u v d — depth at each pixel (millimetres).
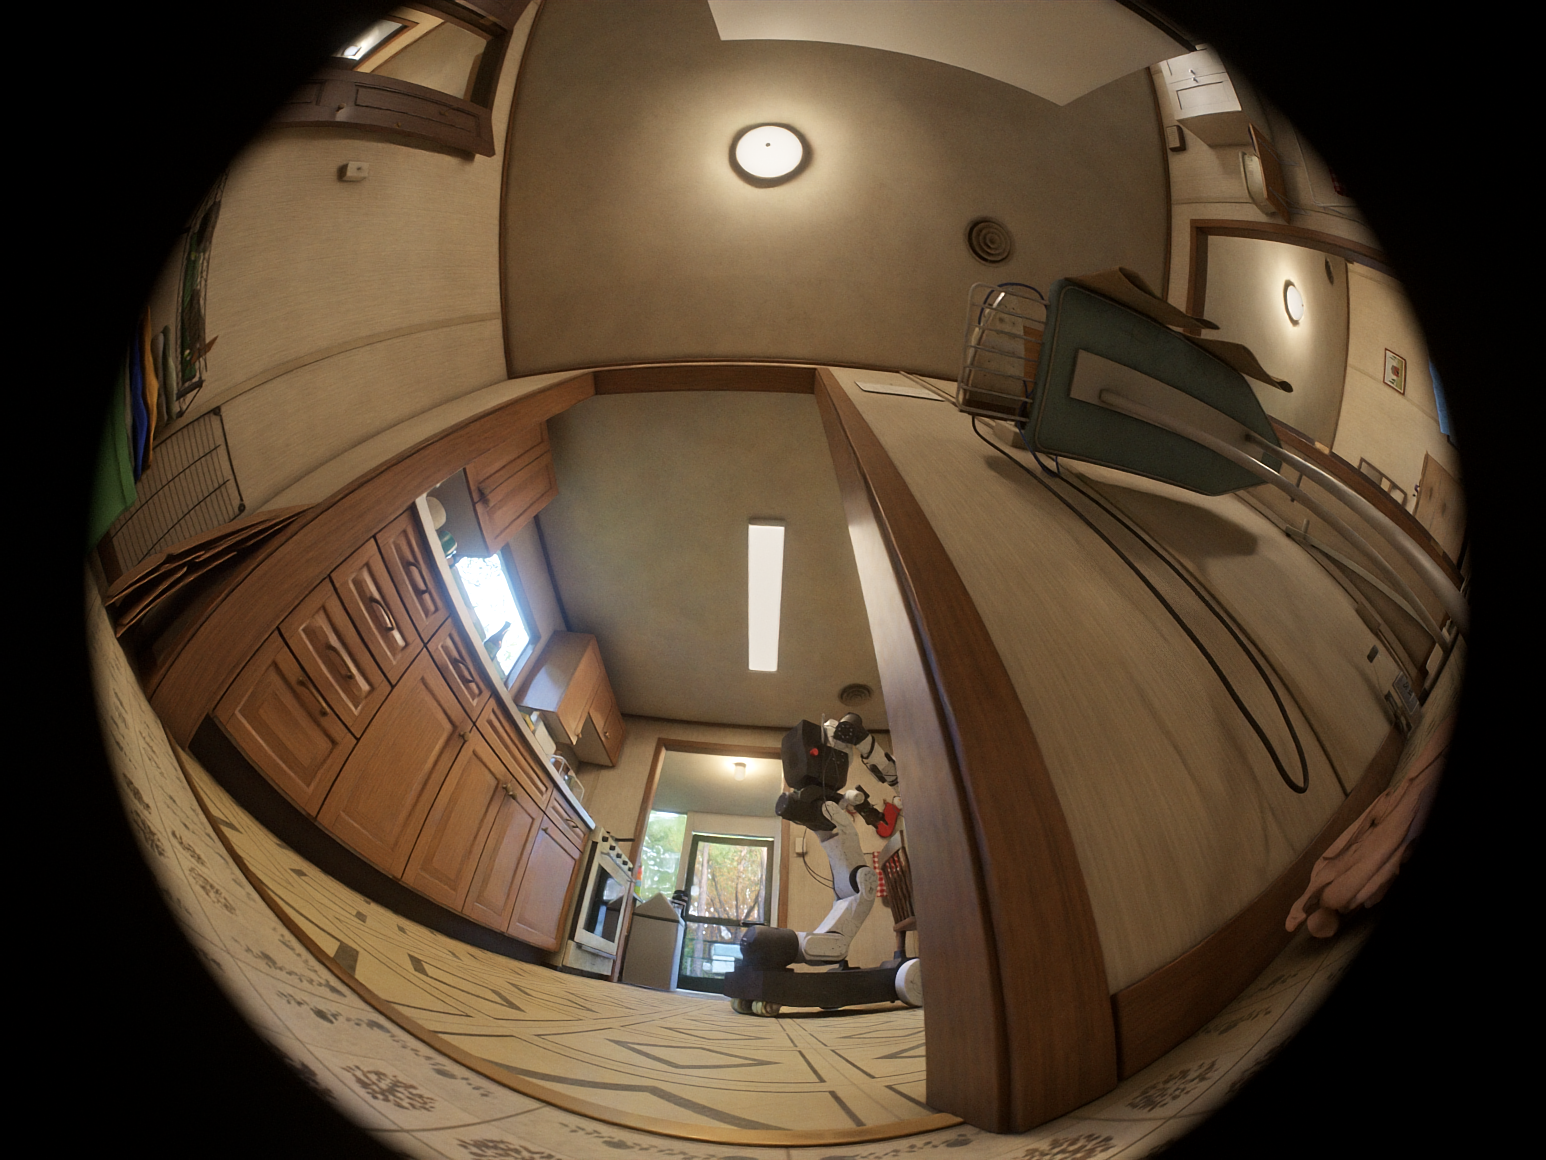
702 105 1094
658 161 1289
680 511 2424
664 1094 121
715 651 3064
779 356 1907
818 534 2482
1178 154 653
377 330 927
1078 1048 65
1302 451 732
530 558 2427
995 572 398
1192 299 1172
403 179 641
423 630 910
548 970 1124
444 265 1144
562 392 1468
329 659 570
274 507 571
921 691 286
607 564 2656
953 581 359
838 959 1102
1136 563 437
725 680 3244
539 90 871
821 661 3084
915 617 330
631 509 2422
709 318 1799
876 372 1834
